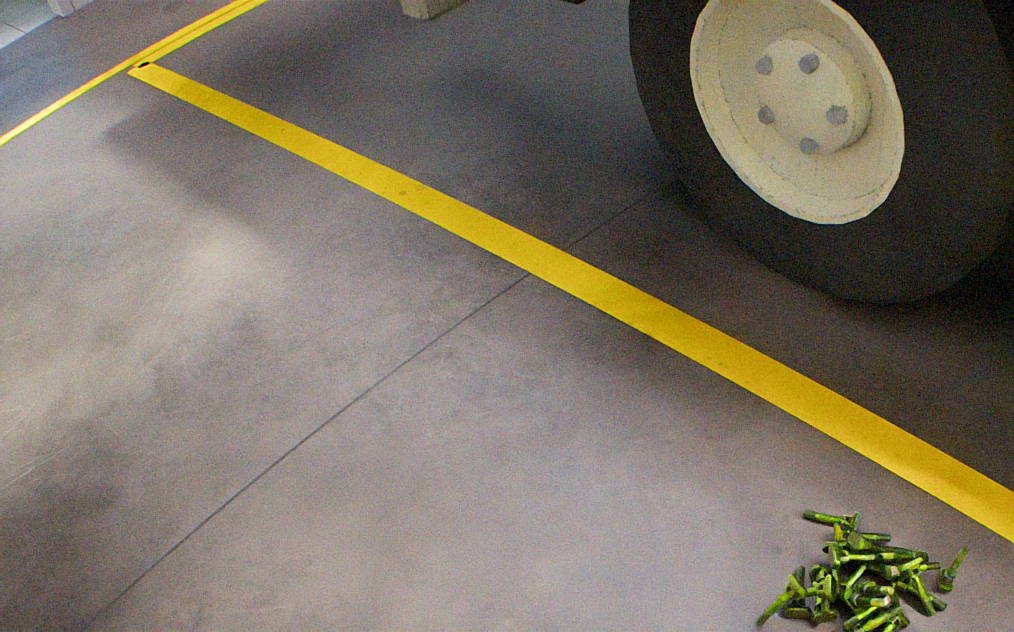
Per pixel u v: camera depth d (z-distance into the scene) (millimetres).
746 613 1135
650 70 1282
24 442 1339
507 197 1627
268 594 1159
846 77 1126
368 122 1828
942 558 1174
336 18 2194
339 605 1149
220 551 1200
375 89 1917
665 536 1198
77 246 1656
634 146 1709
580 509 1224
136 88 2080
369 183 1683
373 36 2096
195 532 1219
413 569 1177
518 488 1245
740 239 1440
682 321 1418
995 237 1160
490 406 1331
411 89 1902
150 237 1644
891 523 1204
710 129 1303
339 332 1437
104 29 2403
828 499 1226
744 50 1215
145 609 1150
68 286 1577
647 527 1206
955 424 1296
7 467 1309
